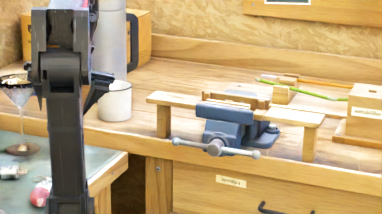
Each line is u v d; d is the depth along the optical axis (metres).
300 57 2.145
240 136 1.563
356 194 1.574
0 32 2.151
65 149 1.224
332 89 2.051
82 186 1.262
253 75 2.157
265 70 2.195
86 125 1.767
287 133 1.745
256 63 2.199
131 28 1.924
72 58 1.155
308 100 1.925
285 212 1.647
